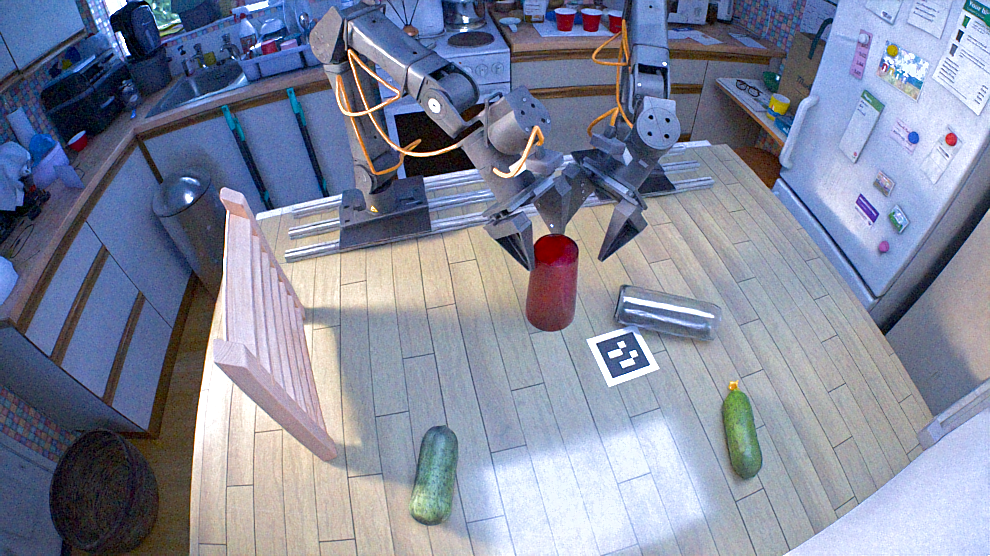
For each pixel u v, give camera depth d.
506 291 0.781
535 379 0.663
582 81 1.717
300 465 0.562
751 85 1.672
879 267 0.871
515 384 0.658
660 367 0.666
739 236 0.861
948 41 0.521
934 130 0.628
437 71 0.587
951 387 0.791
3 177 0.881
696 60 1.696
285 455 0.571
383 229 0.859
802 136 1.097
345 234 0.853
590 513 0.518
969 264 0.731
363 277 0.810
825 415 0.575
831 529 0.417
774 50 1.663
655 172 0.952
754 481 0.522
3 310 0.705
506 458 0.578
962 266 0.756
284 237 0.893
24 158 0.942
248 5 1.763
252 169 1.630
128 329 1.277
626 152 0.583
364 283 0.800
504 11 1.844
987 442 0.248
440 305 0.763
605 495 0.534
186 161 1.582
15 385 0.915
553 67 1.650
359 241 0.838
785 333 0.691
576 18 1.684
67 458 1.041
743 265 0.806
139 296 1.381
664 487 0.534
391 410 0.630
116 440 1.208
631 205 0.579
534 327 0.728
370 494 0.539
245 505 0.510
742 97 1.576
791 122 1.385
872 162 0.844
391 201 0.868
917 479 0.347
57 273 0.931
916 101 0.656
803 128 1.085
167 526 1.124
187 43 1.655
